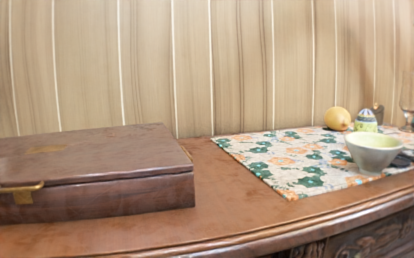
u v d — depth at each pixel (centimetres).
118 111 78.2
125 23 73.3
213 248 33.9
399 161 55.2
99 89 75.4
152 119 81.3
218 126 87.1
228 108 86.8
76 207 37.9
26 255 29.2
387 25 97.5
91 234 35.1
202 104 84.3
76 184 37.5
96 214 38.9
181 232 36.1
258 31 84.0
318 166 56.2
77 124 75.7
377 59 99.2
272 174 53.4
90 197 38.2
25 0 63.8
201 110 84.6
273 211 40.6
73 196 37.5
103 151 48.0
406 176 48.6
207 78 83.0
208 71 82.6
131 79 77.3
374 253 52.1
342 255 48.6
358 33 94.2
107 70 74.9
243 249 34.7
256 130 90.9
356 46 95.1
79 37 70.7
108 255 31.6
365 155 46.5
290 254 40.3
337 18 90.5
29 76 68.9
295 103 92.7
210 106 85.1
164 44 77.6
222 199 45.2
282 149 68.4
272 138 78.6
